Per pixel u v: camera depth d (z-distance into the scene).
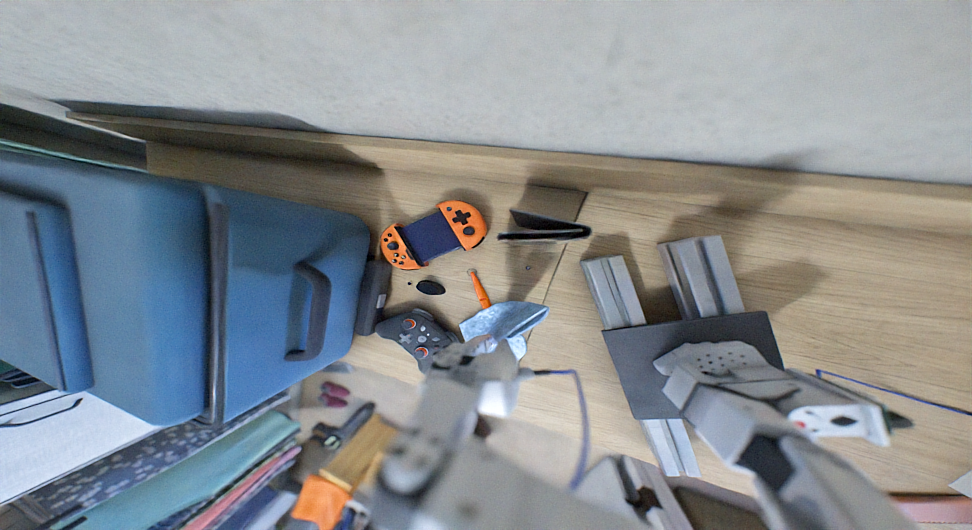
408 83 0.149
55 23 0.151
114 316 0.183
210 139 0.341
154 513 0.803
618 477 1.134
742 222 0.245
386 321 0.341
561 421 0.334
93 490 0.656
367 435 1.442
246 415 0.986
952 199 0.153
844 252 0.229
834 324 0.241
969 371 0.222
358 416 1.486
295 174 0.373
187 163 0.428
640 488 1.044
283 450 1.195
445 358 0.170
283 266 0.225
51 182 0.172
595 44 0.100
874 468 0.253
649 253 0.270
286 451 1.308
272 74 0.166
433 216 0.307
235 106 0.234
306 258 0.246
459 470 0.079
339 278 0.300
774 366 0.221
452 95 0.154
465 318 0.343
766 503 0.119
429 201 0.326
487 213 0.309
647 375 0.251
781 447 0.127
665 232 0.263
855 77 0.095
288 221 0.218
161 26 0.137
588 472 1.306
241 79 0.180
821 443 0.261
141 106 0.285
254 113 0.244
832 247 0.231
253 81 0.180
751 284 0.252
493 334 0.233
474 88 0.143
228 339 0.201
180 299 0.181
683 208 0.255
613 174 0.208
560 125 0.167
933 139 0.120
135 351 0.185
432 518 0.066
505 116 0.167
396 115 0.194
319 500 1.205
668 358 0.236
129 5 0.125
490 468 0.082
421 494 0.078
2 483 0.440
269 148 0.333
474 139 0.214
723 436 0.151
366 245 0.327
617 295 0.256
